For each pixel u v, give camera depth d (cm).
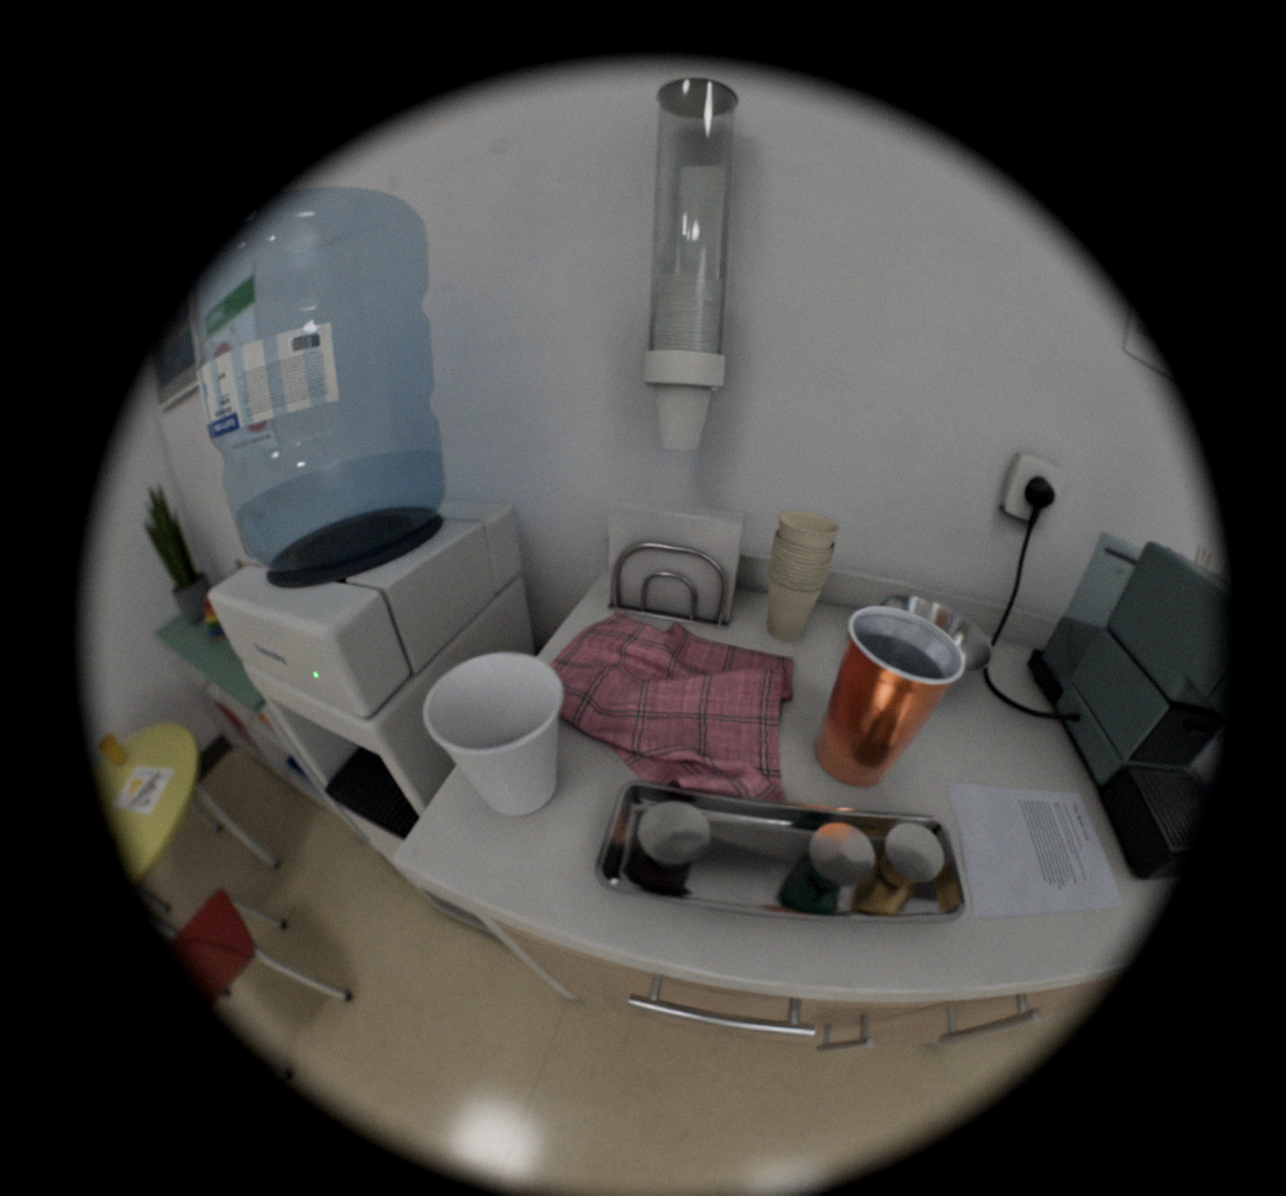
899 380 37.7
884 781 30.4
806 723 36.0
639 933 21.1
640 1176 41.3
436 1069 56.2
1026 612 46.0
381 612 34.1
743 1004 33.5
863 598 52.1
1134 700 23.3
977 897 21.0
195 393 60.5
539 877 23.7
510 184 32.5
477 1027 67.1
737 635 47.1
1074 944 15.8
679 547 43.8
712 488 51.5
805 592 41.3
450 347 47.4
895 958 18.7
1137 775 21.9
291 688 37.4
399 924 85.0
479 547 47.8
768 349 40.1
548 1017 71.9
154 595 83.0
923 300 31.5
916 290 31.1
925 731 34.9
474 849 24.8
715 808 27.9
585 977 42.5
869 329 35.5
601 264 38.0
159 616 86.0
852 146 22.9
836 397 41.1
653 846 22.9
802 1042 58.5
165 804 52.9
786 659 43.4
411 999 69.2
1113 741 25.1
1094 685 29.3
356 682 32.1
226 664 76.4
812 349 38.7
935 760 31.9
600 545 60.3
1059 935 16.8
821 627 49.2
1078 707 31.3
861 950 19.5
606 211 33.8
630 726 34.7
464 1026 66.6
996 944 17.8
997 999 24.2
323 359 23.7
